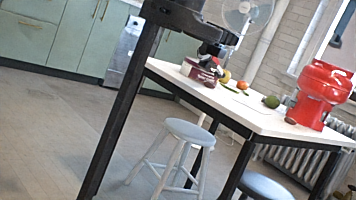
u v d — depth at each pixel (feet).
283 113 6.717
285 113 6.803
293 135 5.414
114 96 13.862
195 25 4.092
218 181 10.105
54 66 12.881
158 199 7.967
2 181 6.562
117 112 4.533
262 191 5.935
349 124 11.507
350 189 11.020
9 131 8.325
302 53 13.594
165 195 8.247
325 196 11.284
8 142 7.865
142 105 14.151
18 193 6.411
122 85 4.520
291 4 13.779
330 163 6.796
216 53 5.258
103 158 4.661
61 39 12.669
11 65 12.405
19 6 11.625
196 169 8.644
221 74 6.074
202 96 5.592
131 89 4.509
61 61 12.947
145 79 15.081
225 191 5.290
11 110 9.378
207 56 5.448
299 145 5.920
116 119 4.547
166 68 6.498
